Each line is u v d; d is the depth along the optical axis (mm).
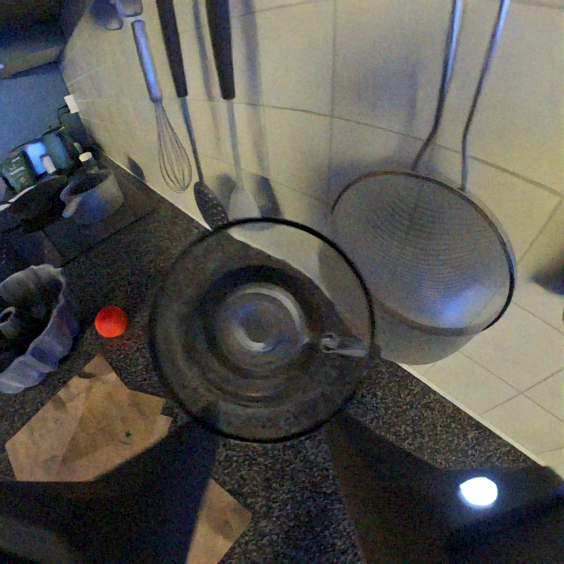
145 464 57
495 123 132
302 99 228
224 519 239
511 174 142
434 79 142
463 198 141
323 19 162
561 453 212
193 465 72
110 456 279
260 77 244
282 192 341
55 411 317
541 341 183
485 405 276
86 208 628
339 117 215
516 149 131
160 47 323
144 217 672
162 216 666
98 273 528
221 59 183
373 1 131
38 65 911
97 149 1270
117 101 601
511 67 106
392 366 364
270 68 228
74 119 1227
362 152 222
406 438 294
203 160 443
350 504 69
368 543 55
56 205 794
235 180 406
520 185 141
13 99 925
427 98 153
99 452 282
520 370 214
